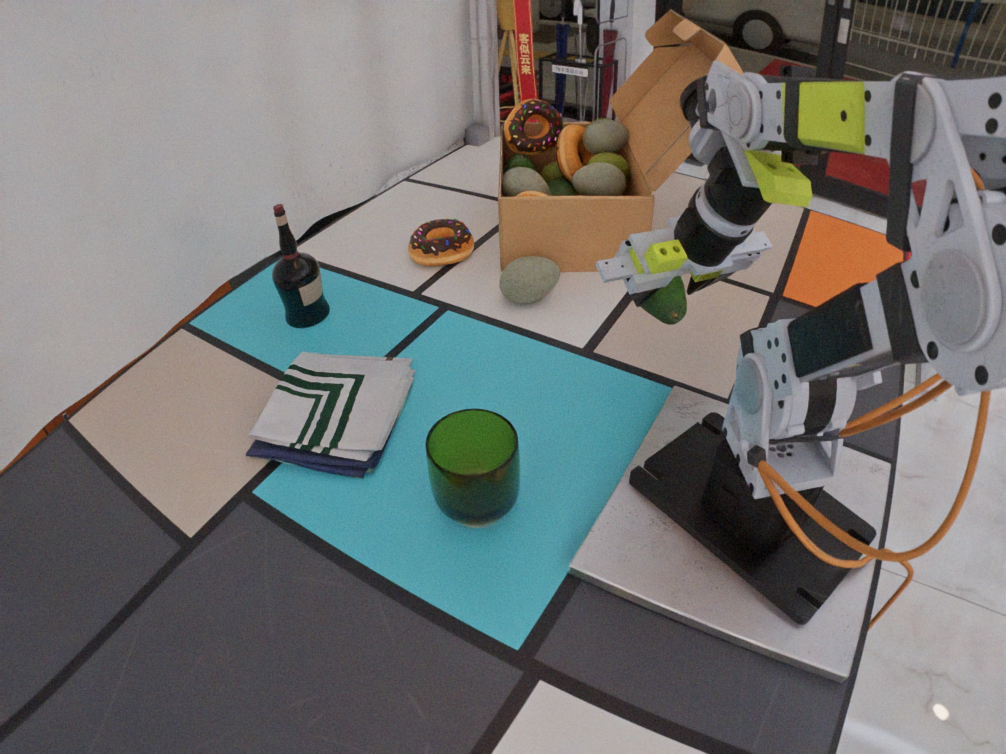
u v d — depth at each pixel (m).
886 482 0.545
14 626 0.439
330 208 1.023
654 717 0.409
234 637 0.456
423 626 0.474
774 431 0.424
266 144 0.835
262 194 0.870
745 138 0.399
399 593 0.497
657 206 1.023
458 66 1.181
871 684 1.083
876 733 0.999
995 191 0.206
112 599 0.471
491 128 1.256
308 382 0.673
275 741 0.390
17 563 0.490
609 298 0.814
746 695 0.415
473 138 1.241
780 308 0.796
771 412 0.427
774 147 0.400
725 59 0.664
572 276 0.856
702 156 0.522
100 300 0.667
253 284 0.867
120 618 0.457
